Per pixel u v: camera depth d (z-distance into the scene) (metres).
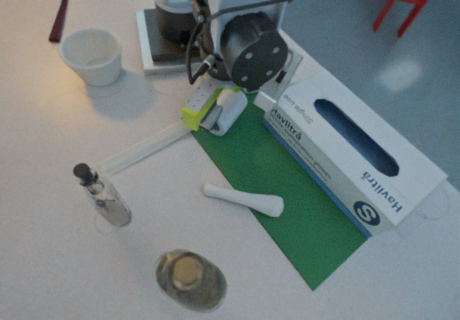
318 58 1.949
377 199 0.342
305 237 0.377
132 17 0.588
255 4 0.227
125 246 0.355
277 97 0.309
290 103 0.410
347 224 0.392
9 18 0.553
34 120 0.438
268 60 0.259
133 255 0.351
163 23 0.490
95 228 0.363
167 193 0.396
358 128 0.444
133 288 0.332
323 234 0.382
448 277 0.372
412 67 1.990
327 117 0.447
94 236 0.358
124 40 0.550
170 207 0.386
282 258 0.365
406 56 2.048
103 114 0.456
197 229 0.374
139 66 0.518
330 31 2.120
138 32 0.542
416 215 0.414
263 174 0.421
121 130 0.443
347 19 2.221
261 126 0.466
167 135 0.436
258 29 0.229
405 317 0.342
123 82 0.495
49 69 0.495
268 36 0.232
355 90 1.820
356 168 0.363
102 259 0.345
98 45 0.489
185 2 0.459
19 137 0.421
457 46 2.167
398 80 1.906
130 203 0.384
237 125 0.463
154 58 0.499
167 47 0.505
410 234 0.398
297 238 0.376
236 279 0.347
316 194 0.411
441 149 1.633
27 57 0.504
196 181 0.410
